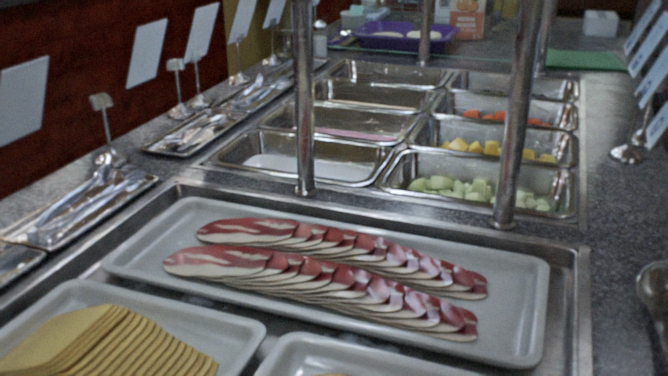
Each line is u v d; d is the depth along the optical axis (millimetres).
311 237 716
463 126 1077
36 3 2238
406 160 947
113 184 855
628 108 1148
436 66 1424
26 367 520
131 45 2771
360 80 1306
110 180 867
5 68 2154
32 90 754
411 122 1071
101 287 646
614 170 896
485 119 1083
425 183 933
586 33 1711
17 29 2176
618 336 564
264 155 1041
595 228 743
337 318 598
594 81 1309
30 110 769
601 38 1685
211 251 715
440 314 621
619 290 628
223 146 972
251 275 649
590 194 826
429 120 1084
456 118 1089
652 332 569
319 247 695
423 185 929
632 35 1177
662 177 873
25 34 2212
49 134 2391
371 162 982
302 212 807
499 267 702
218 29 3456
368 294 624
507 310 636
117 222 758
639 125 1065
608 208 789
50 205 782
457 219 764
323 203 801
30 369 518
